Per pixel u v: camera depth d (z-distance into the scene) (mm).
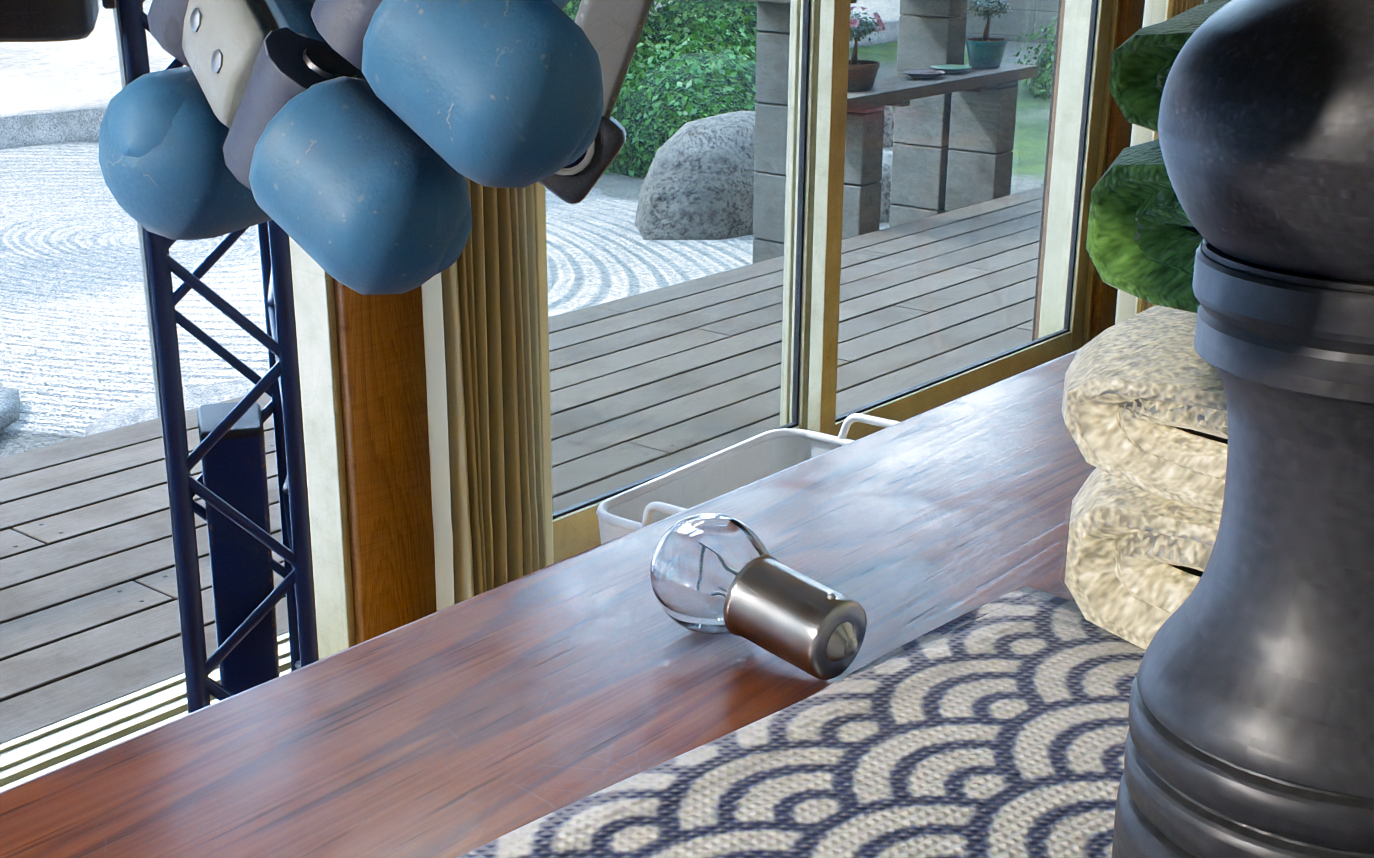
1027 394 490
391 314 2080
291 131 152
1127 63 312
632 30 317
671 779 276
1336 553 195
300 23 161
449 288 2007
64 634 2349
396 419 2121
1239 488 204
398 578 2179
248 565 944
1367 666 195
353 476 2092
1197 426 303
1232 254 192
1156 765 210
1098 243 316
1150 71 314
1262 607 201
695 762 281
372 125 152
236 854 263
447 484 2080
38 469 2988
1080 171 3387
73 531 2708
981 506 404
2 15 707
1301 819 196
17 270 6474
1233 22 186
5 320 5778
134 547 2652
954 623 338
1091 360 324
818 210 2770
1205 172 186
